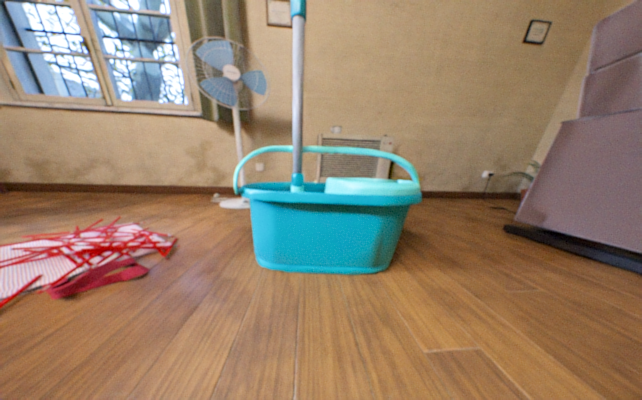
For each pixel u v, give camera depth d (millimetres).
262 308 325
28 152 1283
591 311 343
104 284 367
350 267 426
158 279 395
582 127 528
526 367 240
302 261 422
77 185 1377
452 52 1289
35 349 243
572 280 442
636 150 441
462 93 1394
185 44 1170
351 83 1304
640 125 437
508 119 1499
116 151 1329
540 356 255
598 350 267
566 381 225
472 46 1286
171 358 237
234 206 1050
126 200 1169
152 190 1440
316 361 239
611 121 478
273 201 371
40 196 1206
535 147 1612
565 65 1387
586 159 520
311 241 401
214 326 286
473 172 1648
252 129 1356
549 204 597
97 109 1200
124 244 481
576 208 537
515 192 1759
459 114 1450
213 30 1033
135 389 204
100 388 204
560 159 572
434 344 268
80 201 1100
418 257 533
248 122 1255
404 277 432
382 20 1188
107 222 746
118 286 369
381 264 432
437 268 478
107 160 1346
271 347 256
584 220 521
